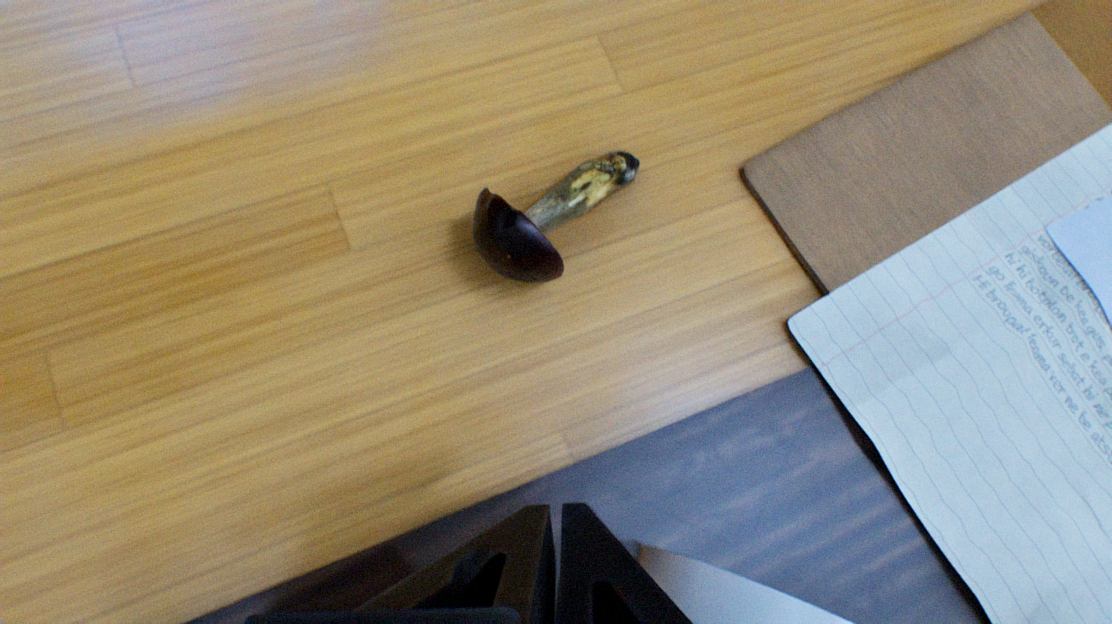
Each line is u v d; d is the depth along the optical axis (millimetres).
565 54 268
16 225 226
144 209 233
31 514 205
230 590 206
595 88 266
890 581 227
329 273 234
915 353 245
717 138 266
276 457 217
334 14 261
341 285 234
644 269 248
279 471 216
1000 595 225
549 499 221
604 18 274
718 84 273
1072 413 246
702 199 258
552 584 127
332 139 247
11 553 201
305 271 234
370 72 256
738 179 262
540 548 111
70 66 243
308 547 211
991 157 274
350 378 226
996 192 269
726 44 278
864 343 244
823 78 279
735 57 277
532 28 269
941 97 279
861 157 267
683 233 254
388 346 230
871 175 265
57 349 218
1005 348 247
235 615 202
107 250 228
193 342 223
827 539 228
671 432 231
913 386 240
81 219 229
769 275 253
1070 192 272
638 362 239
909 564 229
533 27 269
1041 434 243
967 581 225
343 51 257
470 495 221
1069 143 280
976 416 241
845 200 261
